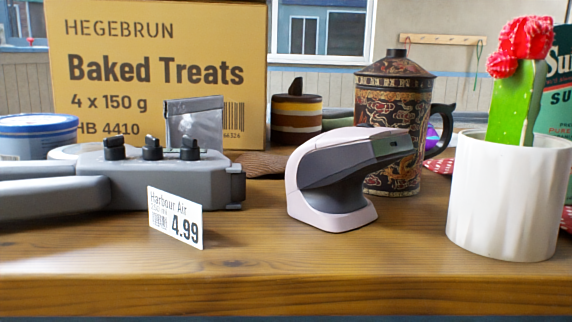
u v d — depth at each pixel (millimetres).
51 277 279
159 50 603
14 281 278
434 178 530
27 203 338
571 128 417
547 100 407
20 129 464
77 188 353
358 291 293
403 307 297
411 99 425
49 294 281
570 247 346
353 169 333
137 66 607
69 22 588
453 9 4147
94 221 365
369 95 436
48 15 584
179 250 318
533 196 304
